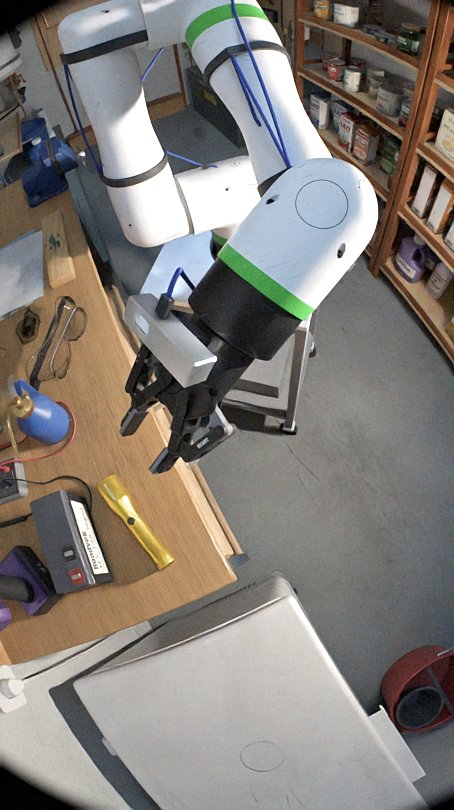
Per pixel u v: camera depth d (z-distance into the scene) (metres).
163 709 0.540
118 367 0.712
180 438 0.399
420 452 1.532
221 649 0.585
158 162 0.575
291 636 0.590
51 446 0.663
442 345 1.591
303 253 0.305
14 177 1.936
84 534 0.552
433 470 1.503
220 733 0.521
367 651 1.261
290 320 0.343
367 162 1.488
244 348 0.342
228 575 0.579
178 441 0.399
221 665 0.574
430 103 0.904
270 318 0.332
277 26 1.553
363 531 1.436
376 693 1.188
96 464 0.649
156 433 0.665
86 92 0.408
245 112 0.394
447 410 1.589
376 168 1.505
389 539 1.418
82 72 0.372
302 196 0.291
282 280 0.314
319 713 0.531
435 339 1.712
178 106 2.491
